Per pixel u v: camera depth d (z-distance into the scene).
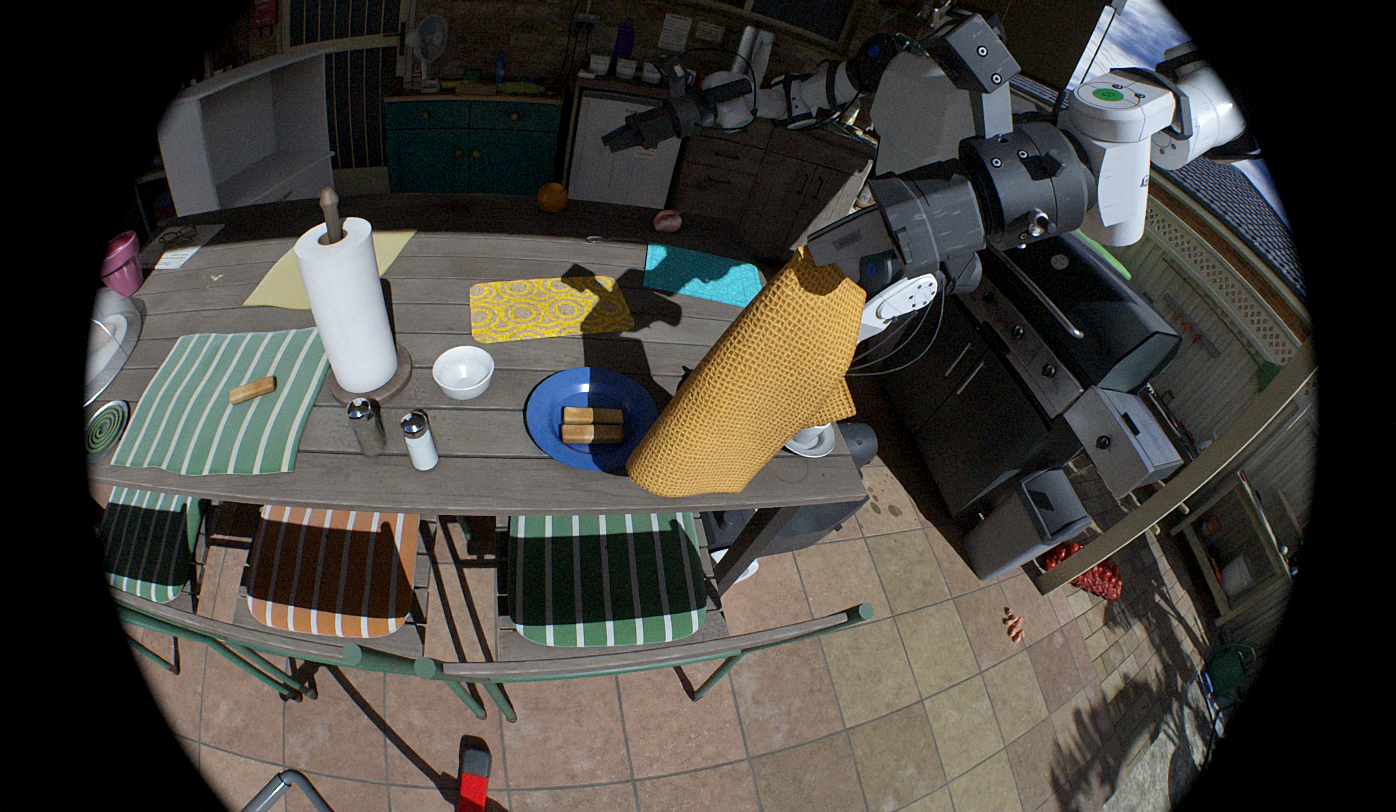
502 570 0.748
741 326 0.384
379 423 0.548
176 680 0.556
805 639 1.261
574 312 0.798
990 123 0.233
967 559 1.616
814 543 1.446
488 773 0.782
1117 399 1.064
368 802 0.642
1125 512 2.192
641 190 2.134
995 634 1.407
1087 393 1.064
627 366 0.748
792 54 2.148
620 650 0.716
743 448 0.482
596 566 0.773
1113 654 1.436
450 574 1.107
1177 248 2.311
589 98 1.715
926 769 1.031
